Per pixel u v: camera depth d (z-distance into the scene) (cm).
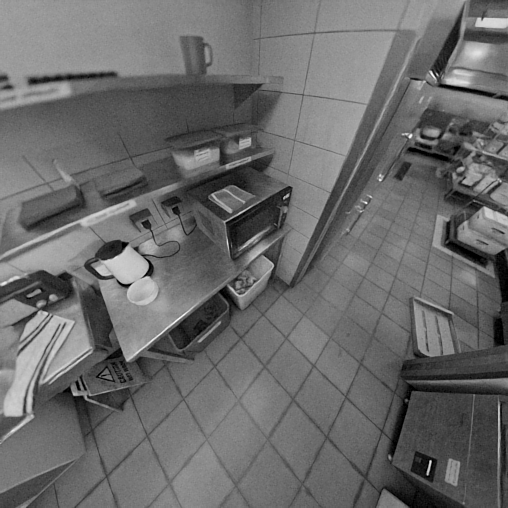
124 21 42.0
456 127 473.6
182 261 88.6
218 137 64.7
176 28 51.2
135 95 54.7
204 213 81.6
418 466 71.5
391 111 72.9
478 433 60.9
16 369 44.9
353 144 66.8
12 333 53.2
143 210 79.6
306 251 126.2
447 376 90.0
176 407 108.0
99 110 50.2
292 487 84.5
